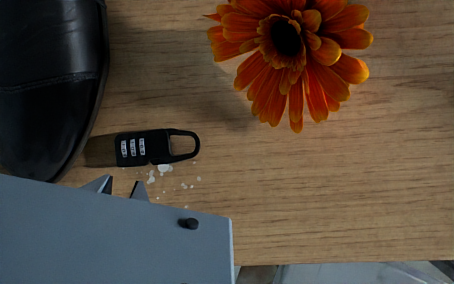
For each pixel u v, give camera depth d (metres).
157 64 0.301
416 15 0.289
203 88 0.301
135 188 0.231
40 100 0.268
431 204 0.296
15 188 0.166
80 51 0.274
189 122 0.303
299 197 0.301
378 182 0.298
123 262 0.142
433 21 0.289
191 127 0.303
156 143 0.293
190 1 0.297
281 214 0.303
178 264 0.147
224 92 0.300
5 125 0.270
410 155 0.295
